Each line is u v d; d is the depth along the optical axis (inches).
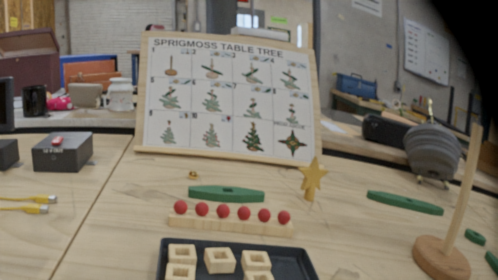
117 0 288.72
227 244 18.40
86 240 20.57
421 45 82.87
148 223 22.04
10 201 25.47
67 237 20.91
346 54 98.56
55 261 18.89
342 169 31.43
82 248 19.87
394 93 98.89
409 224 21.47
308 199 24.57
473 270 15.65
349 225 21.40
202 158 32.50
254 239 20.15
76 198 25.42
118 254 19.27
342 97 98.99
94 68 60.22
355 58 98.05
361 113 86.40
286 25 265.53
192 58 32.05
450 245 15.44
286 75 30.20
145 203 24.42
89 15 301.74
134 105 45.77
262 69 30.68
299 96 30.09
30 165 31.96
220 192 24.28
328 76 105.47
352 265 17.45
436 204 25.02
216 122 32.04
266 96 30.83
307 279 16.48
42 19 284.69
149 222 22.15
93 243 20.28
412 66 89.49
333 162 33.21
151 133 33.35
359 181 28.76
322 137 36.15
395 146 35.97
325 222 21.78
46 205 24.64
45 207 23.45
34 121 42.20
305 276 16.72
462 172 31.32
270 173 29.44
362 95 95.87
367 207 23.89
